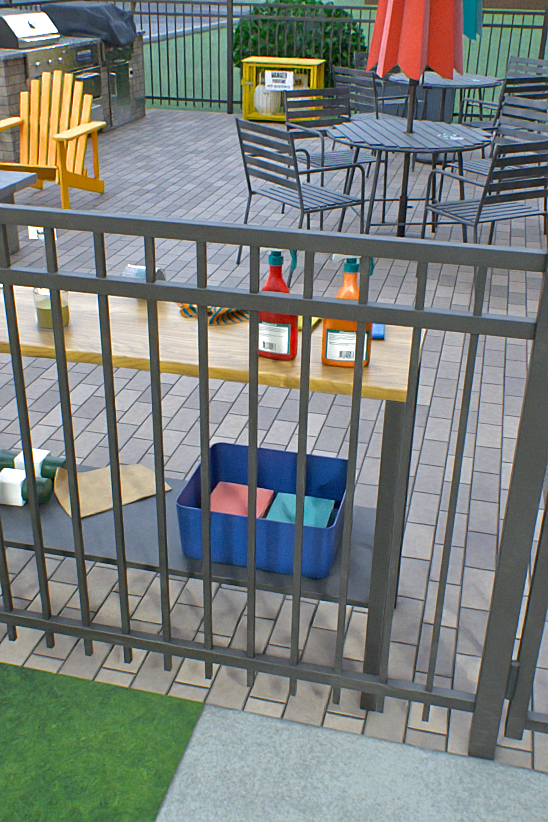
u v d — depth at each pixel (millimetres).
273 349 1943
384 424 1879
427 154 8375
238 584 2186
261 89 10120
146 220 1739
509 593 1891
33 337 2043
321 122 6382
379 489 1950
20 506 2453
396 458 1907
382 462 1919
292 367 1921
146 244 1767
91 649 2305
